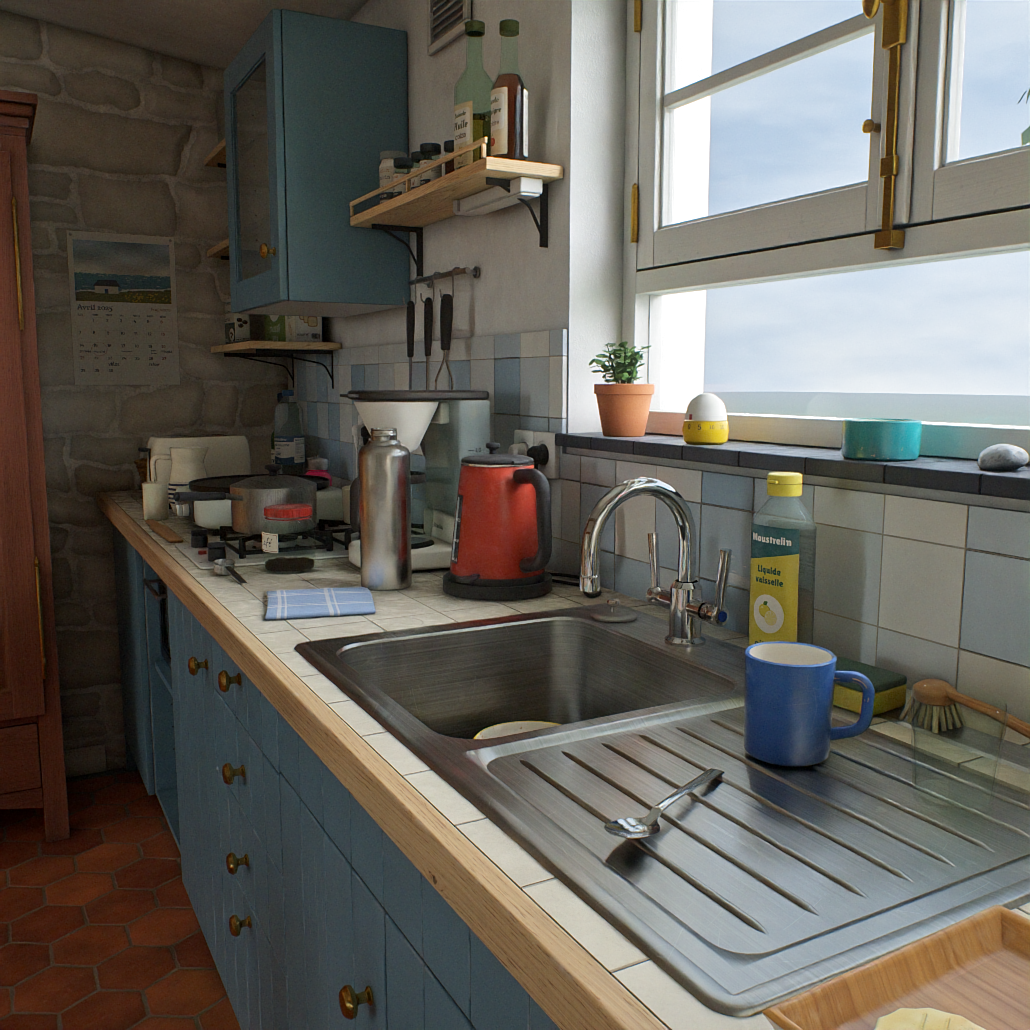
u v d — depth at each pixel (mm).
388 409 1697
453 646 1332
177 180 3018
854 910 637
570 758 895
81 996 1970
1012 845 726
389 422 1711
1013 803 797
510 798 795
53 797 2623
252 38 2226
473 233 1988
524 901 640
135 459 3058
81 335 2939
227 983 1781
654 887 667
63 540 2985
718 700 1041
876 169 1225
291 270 2153
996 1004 520
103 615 3067
